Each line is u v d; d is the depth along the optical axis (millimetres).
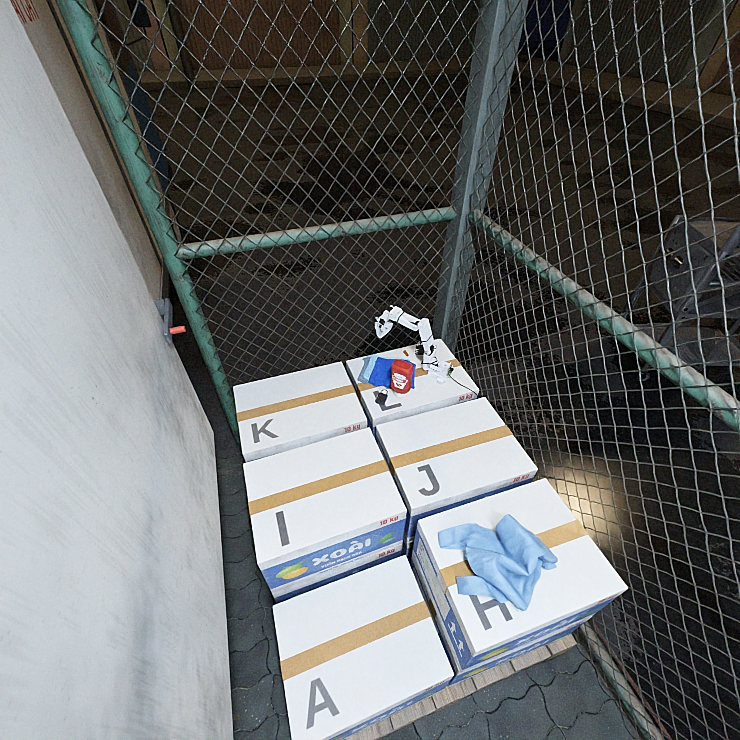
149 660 521
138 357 751
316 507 1268
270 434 1472
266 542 1190
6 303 400
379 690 1146
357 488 1315
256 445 1437
